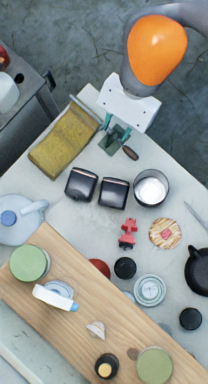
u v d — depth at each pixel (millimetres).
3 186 2570
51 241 2018
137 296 2506
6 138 2625
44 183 2566
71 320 2000
